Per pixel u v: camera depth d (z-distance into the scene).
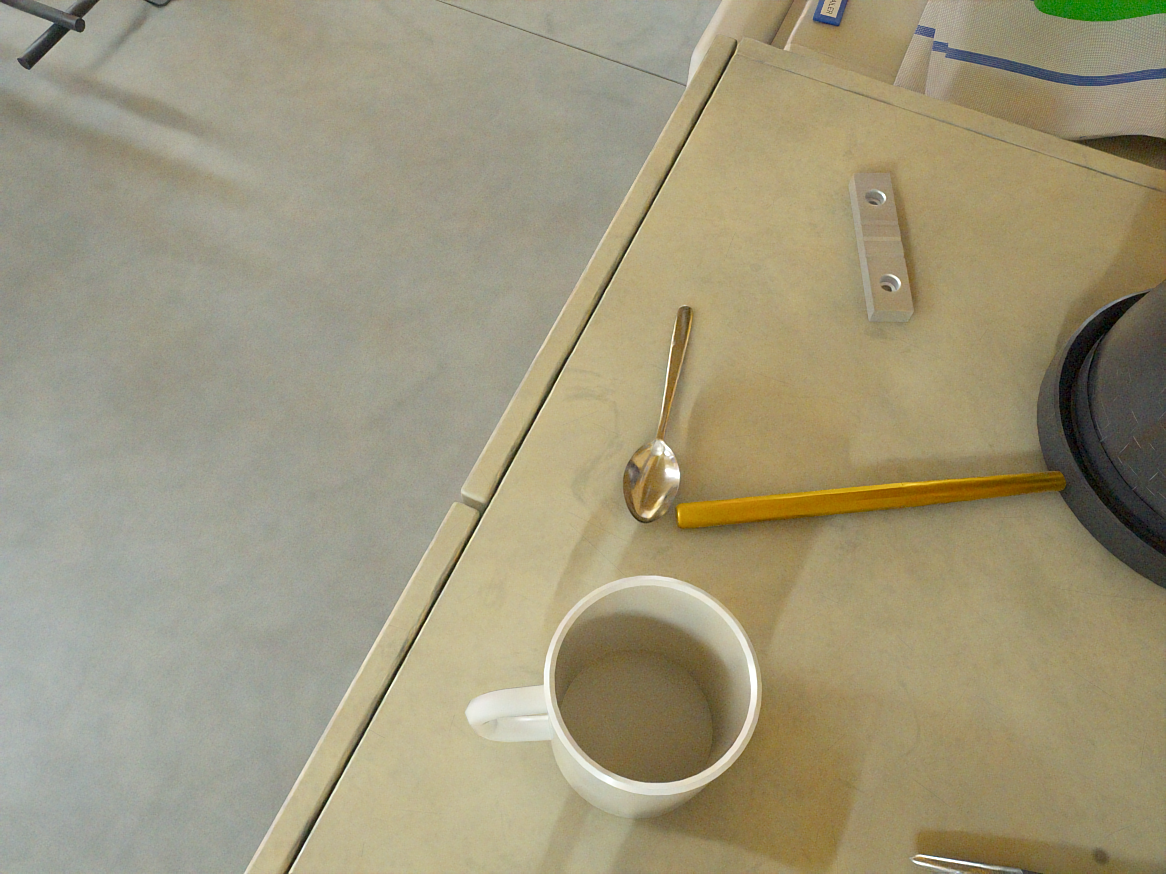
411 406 1.554
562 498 0.507
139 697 1.342
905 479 0.515
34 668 1.357
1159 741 0.457
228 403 1.551
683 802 0.409
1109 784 0.448
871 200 0.595
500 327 1.625
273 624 1.391
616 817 0.437
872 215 0.581
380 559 1.437
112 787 1.289
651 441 0.523
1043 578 0.492
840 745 0.453
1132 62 0.704
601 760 0.441
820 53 0.742
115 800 1.282
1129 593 0.489
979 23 0.742
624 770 0.439
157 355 1.588
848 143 0.621
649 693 0.455
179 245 1.689
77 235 1.694
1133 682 0.469
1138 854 0.435
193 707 1.337
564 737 0.359
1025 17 0.743
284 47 1.908
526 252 1.697
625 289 0.567
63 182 1.746
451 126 1.825
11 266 1.661
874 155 0.617
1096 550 0.499
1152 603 0.487
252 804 1.282
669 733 0.447
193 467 1.499
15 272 1.656
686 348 0.550
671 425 0.527
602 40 1.935
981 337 0.557
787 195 0.601
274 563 1.432
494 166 1.783
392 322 1.626
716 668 0.420
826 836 0.435
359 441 1.525
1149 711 0.463
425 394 1.565
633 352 0.548
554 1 1.982
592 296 0.567
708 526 0.497
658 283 0.570
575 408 0.531
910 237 0.588
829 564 0.493
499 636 0.473
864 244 0.571
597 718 0.450
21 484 1.481
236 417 1.540
